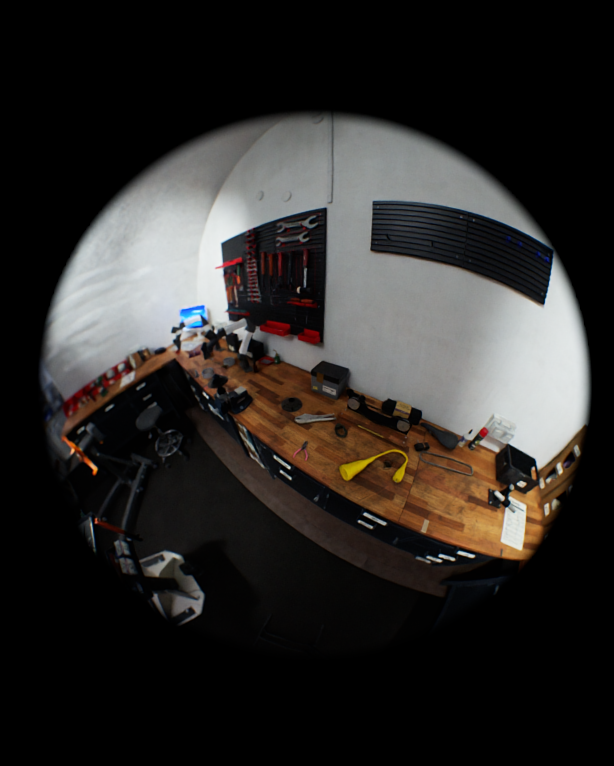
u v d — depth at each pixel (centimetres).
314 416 100.7
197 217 105.4
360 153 35.2
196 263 164.7
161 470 134.1
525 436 54.0
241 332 179.3
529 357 42.7
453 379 78.2
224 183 79.9
